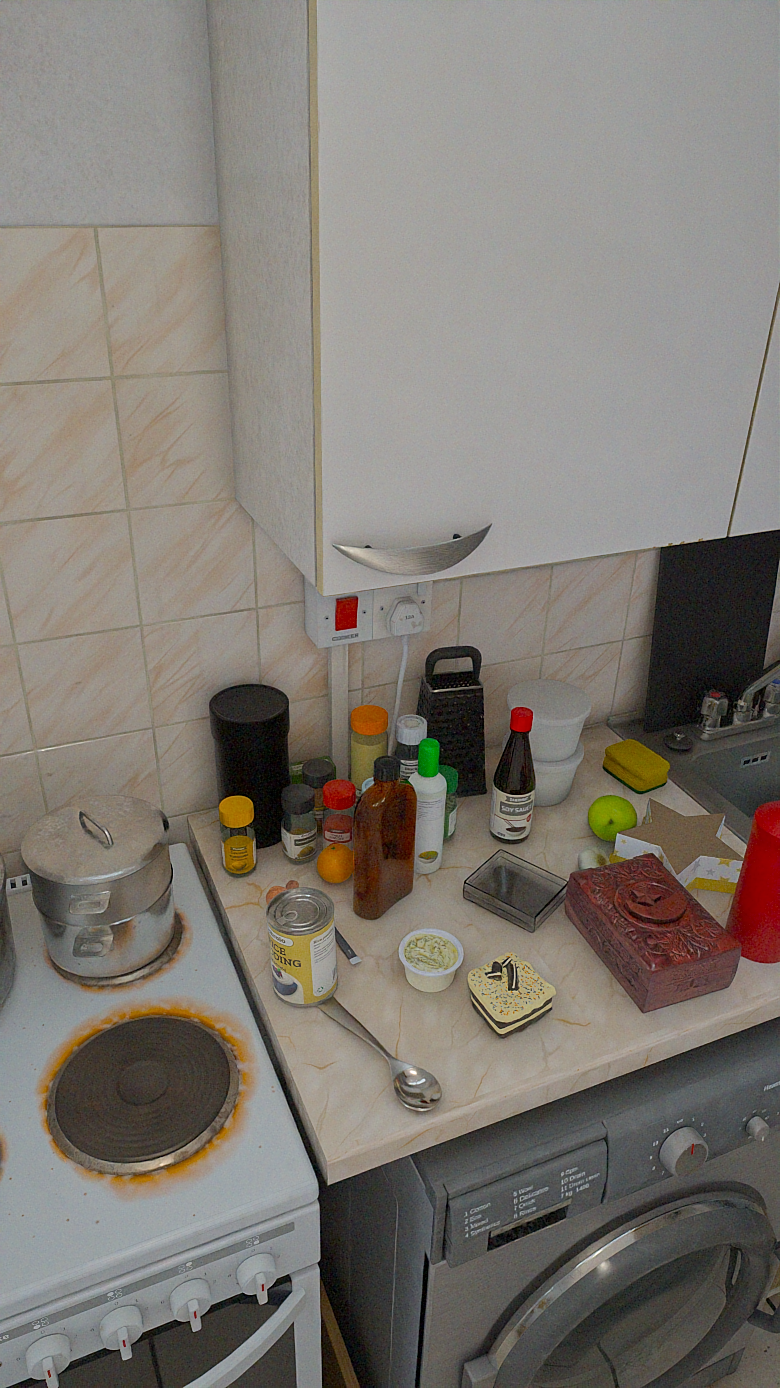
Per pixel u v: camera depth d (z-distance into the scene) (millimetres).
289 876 1278
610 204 869
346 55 730
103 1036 1062
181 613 1236
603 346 935
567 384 939
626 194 871
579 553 1043
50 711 1229
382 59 741
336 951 1161
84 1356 923
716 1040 1151
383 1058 1026
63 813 1151
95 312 1033
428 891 1258
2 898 1054
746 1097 1118
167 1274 896
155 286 1044
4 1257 860
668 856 1245
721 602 1573
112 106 954
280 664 1330
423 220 811
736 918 1160
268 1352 1033
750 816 1685
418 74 756
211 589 1237
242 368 1057
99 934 1097
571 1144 1029
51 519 1117
